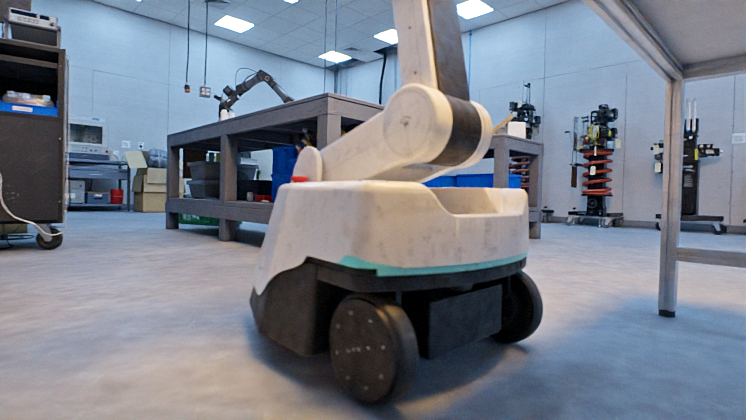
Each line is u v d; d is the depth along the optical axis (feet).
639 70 18.927
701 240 12.989
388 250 2.138
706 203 17.151
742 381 2.637
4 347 2.894
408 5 2.817
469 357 2.971
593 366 2.851
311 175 3.298
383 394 2.096
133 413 2.095
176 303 4.197
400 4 2.872
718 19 3.003
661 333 3.601
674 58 3.753
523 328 3.258
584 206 20.644
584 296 4.958
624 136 19.371
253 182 10.753
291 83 31.696
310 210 2.582
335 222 2.308
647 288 5.495
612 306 4.508
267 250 3.189
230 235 9.689
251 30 26.236
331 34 26.615
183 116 26.105
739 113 16.393
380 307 2.162
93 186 22.783
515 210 2.939
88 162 21.047
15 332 3.203
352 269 2.179
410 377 2.083
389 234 2.142
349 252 2.165
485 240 2.452
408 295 2.844
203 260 6.885
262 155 27.078
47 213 7.272
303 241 2.587
